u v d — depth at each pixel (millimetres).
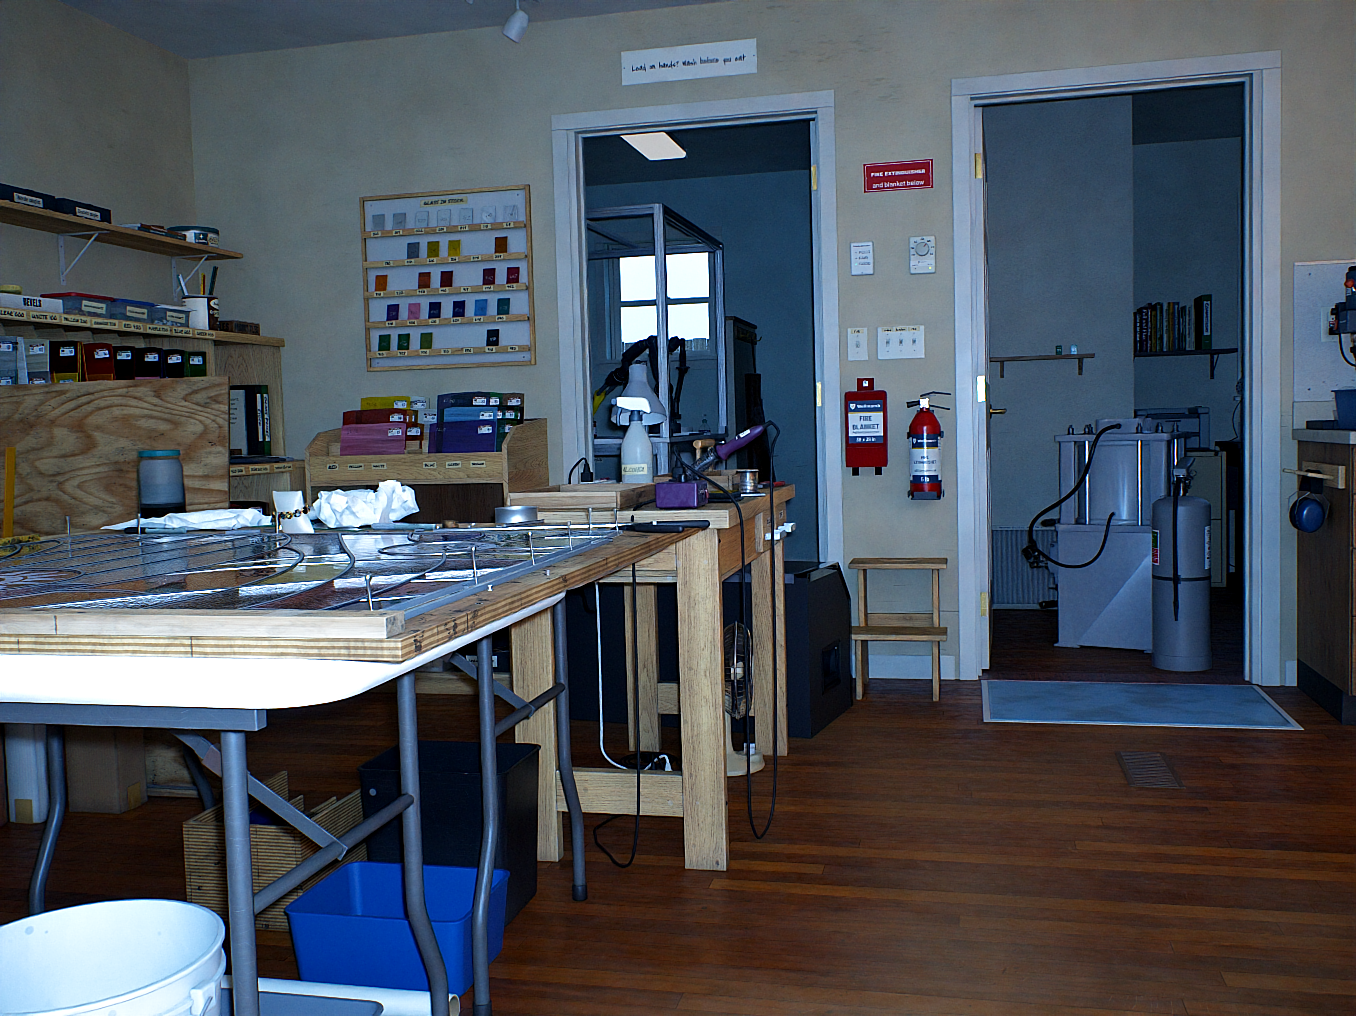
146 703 1126
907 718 3868
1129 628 4833
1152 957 2130
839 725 3804
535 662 2661
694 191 7645
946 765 3336
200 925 1498
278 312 4934
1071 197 5856
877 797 3072
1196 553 4414
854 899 2425
